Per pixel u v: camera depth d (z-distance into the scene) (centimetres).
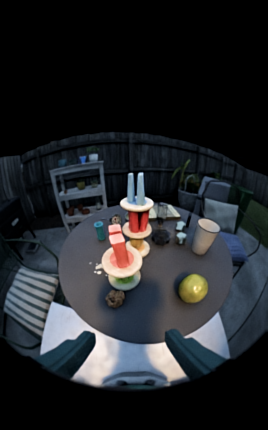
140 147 187.4
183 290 14.8
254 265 57.2
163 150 200.1
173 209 51.9
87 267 25.1
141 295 18.5
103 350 9.5
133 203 23.2
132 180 21.9
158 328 11.0
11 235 71.6
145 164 206.9
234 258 39.8
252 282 41.2
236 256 39.3
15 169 109.2
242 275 56.7
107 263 17.6
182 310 13.7
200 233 24.5
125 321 12.9
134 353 9.2
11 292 16.6
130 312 14.8
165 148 198.5
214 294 14.5
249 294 32.5
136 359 7.1
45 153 138.1
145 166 209.0
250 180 300.7
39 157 135.4
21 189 136.4
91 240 35.4
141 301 17.1
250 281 44.1
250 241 94.6
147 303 16.6
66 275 21.7
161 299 17.1
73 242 33.9
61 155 155.0
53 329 11.2
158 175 225.2
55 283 34.7
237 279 56.2
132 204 22.7
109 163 189.1
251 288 36.3
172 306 15.1
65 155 157.7
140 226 25.8
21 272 30.3
